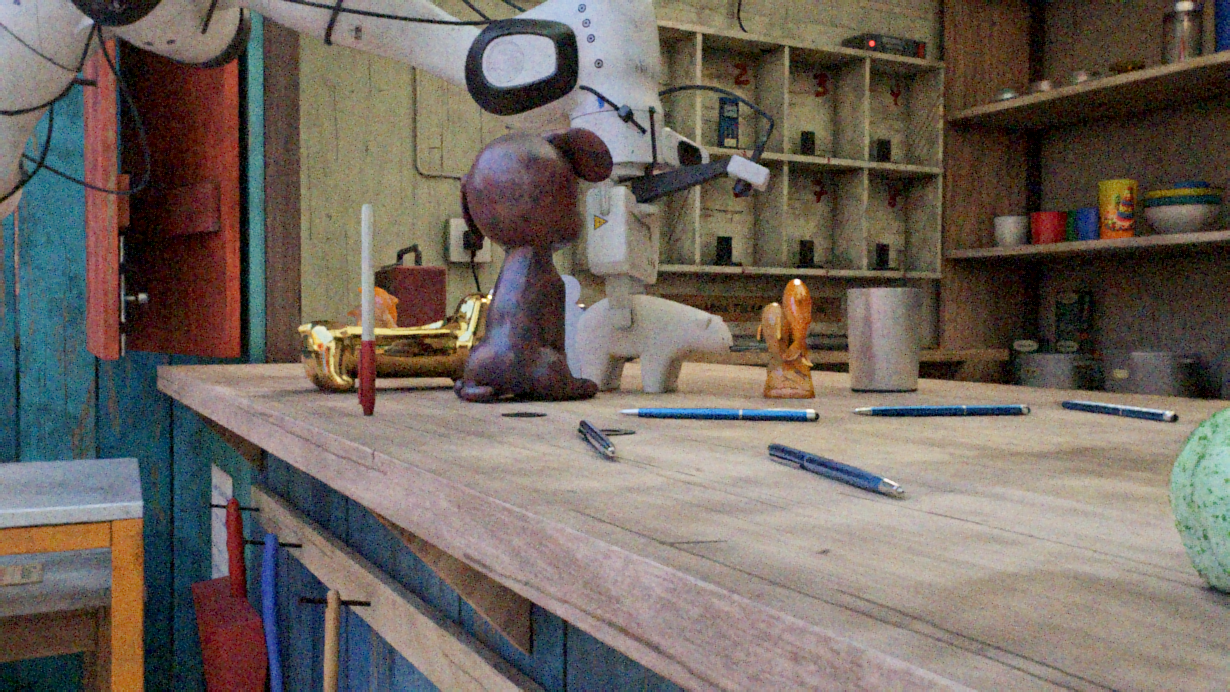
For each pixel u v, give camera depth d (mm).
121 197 1475
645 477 465
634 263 958
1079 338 2733
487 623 751
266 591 1164
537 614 677
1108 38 2729
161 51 1129
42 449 1991
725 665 274
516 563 393
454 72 1135
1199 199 2261
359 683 1054
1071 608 259
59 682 2015
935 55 2793
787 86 2430
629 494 420
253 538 1542
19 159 1207
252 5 1084
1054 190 2872
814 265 2530
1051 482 457
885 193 2715
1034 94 2513
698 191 2330
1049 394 999
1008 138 2852
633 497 413
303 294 2075
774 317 951
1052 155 2877
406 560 914
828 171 2610
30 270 1974
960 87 2769
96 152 1534
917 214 2707
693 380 1202
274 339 1569
